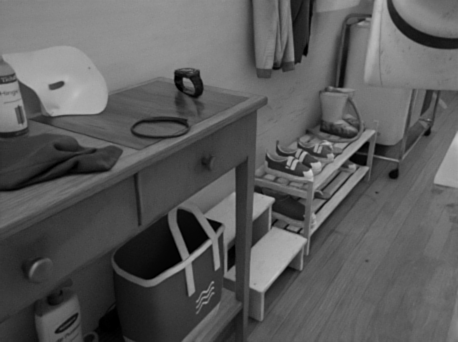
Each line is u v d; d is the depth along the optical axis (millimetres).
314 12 2046
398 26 617
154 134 854
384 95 2339
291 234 1733
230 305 1325
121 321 1146
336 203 2042
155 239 1227
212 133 948
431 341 1461
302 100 2176
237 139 1045
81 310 1239
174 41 1293
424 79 689
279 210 1893
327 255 1838
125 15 1123
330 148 2058
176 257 1328
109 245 764
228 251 1852
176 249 1319
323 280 1700
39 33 947
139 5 1154
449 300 1627
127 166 735
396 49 659
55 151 680
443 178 722
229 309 1311
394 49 661
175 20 1278
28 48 934
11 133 817
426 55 629
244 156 1094
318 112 2396
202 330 1237
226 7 1469
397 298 1626
